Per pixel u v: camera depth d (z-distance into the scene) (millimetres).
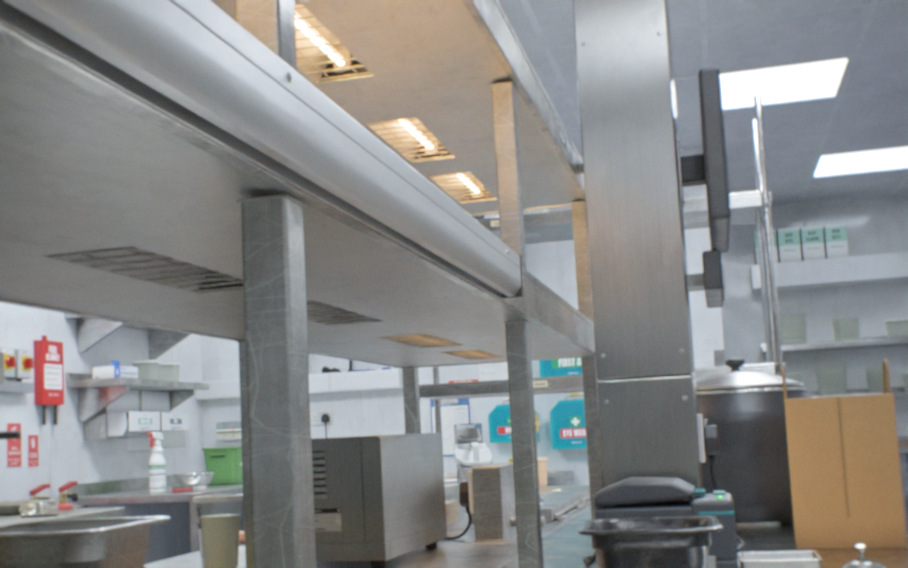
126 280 980
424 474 2033
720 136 1834
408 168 801
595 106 1940
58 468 5188
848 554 1721
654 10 1925
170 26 451
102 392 5352
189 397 6005
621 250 1907
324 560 1828
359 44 1341
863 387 7445
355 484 1822
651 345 1880
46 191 632
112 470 5645
